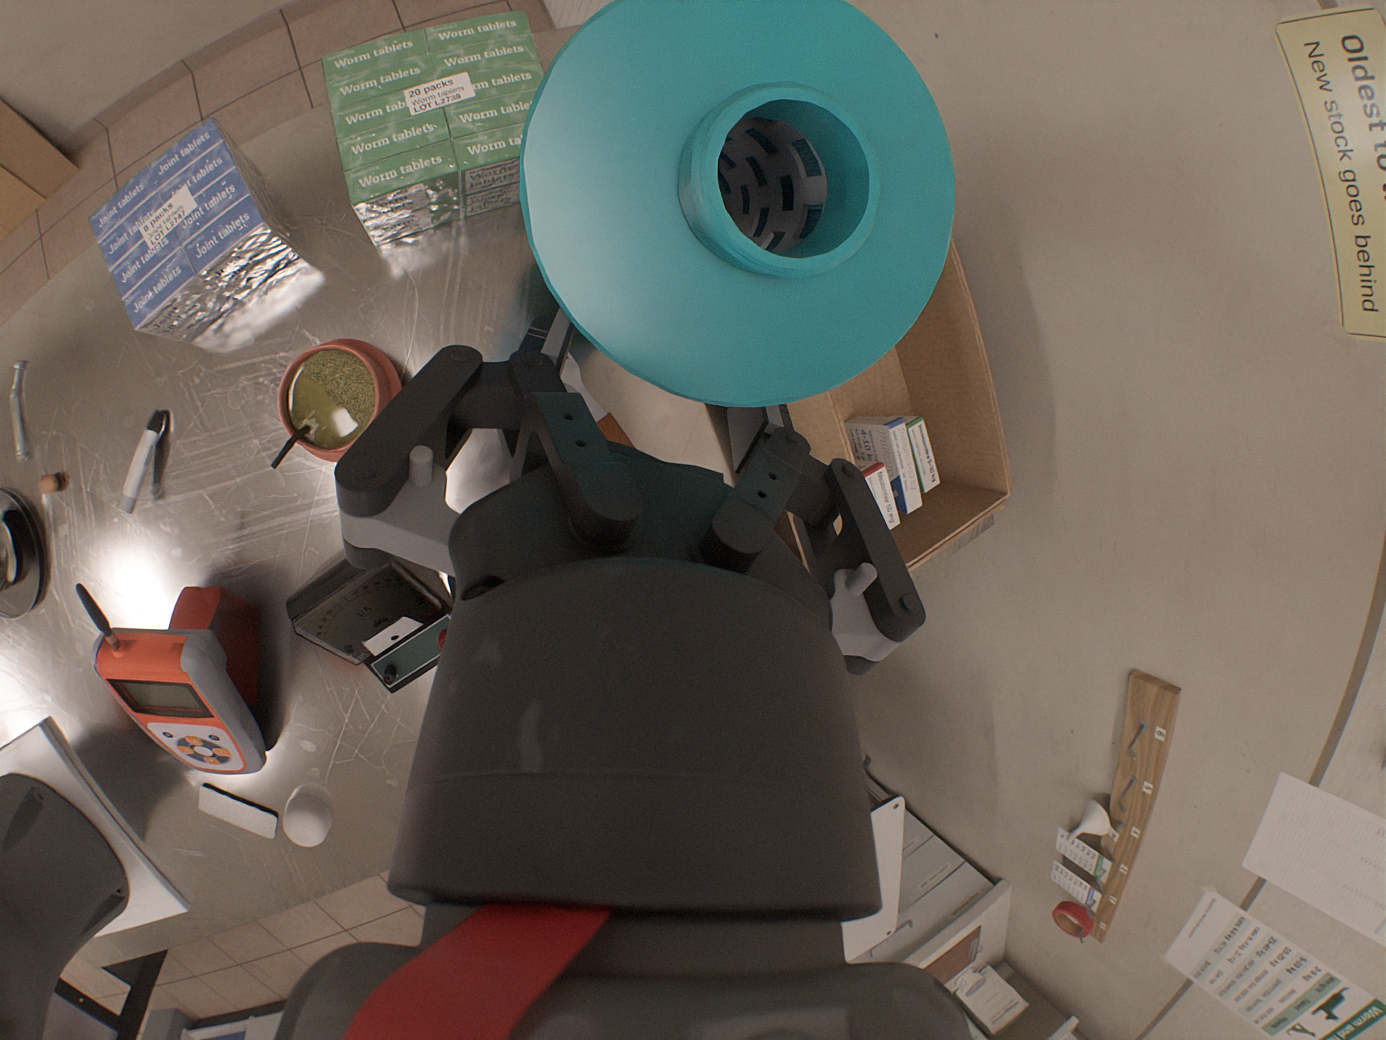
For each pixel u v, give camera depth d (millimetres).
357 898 1429
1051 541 641
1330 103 112
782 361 148
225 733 361
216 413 386
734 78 107
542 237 120
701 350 143
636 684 61
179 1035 1129
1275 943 326
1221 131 216
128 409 351
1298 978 267
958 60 402
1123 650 573
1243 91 176
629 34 97
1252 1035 324
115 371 338
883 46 105
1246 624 380
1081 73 299
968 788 1103
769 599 76
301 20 869
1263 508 331
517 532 102
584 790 53
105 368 333
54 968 225
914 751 1299
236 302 372
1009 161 433
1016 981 1121
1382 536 206
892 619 123
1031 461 621
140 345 343
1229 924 420
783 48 104
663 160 116
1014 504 682
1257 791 383
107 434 346
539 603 72
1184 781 505
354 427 365
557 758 56
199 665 314
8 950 178
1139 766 572
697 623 68
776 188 174
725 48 102
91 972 1060
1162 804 552
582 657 64
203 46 738
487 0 1026
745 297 137
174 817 424
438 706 71
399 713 496
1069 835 665
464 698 67
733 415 191
